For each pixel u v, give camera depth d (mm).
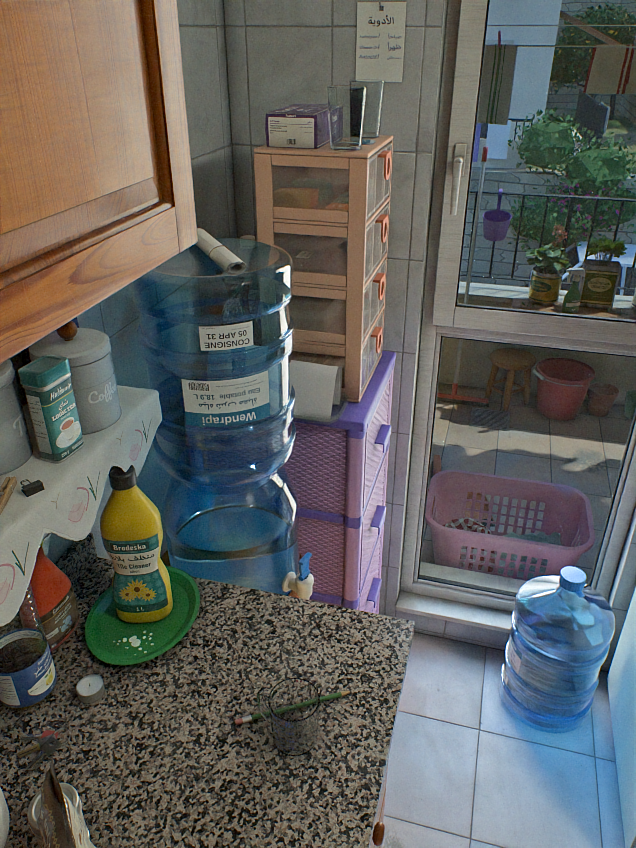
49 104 577
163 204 794
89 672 1046
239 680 1034
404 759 1890
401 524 2085
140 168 729
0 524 782
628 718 1787
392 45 1462
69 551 1201
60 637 1083
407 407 1883
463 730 1969
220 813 858
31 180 568
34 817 774
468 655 2205
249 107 1609
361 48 1481
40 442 886
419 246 1659
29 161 562
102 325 1224
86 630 1101
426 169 1569
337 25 1475
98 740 946
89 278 664
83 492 910
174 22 754
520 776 1849
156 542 1056
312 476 1516
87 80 622
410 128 1536
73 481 881
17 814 857
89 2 609
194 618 1124
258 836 834
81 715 981
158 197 793
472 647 2234
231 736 952
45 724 968
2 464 866
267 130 1274
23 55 539
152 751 932
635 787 1642
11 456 872
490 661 2185
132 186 727
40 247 604
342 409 1453
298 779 898
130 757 924
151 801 871
